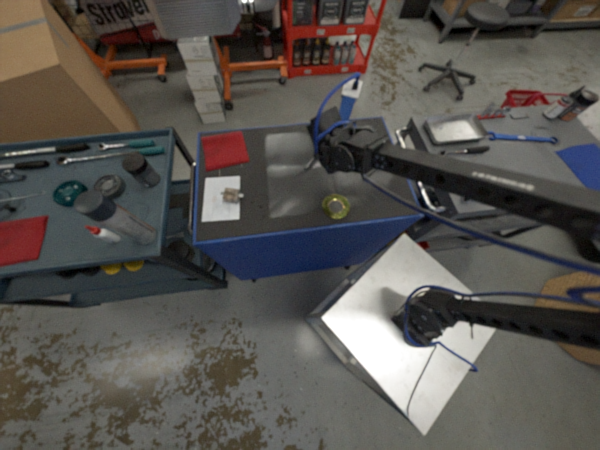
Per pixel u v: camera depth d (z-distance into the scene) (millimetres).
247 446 1176
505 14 1817
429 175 307
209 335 1384
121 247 713
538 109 1017
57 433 1177
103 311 1425
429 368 584
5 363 1298
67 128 1192
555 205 212
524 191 226
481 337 617
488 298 1508
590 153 915
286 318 1433
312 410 1244
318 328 1290
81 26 2361
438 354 598
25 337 1355
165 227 734
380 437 1202
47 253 700
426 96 2318
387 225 804
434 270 690
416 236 1056
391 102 2269
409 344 606
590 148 926
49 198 778
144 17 2187
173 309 1439
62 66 1004
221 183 794
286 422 1220
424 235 1006
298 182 801
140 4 2098
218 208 753
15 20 1121
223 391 1270
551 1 2703
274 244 819
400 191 797
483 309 380
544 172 871
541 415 1253
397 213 761
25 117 1065
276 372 1313
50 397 1239
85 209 505
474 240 1461
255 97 2255
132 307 1439
